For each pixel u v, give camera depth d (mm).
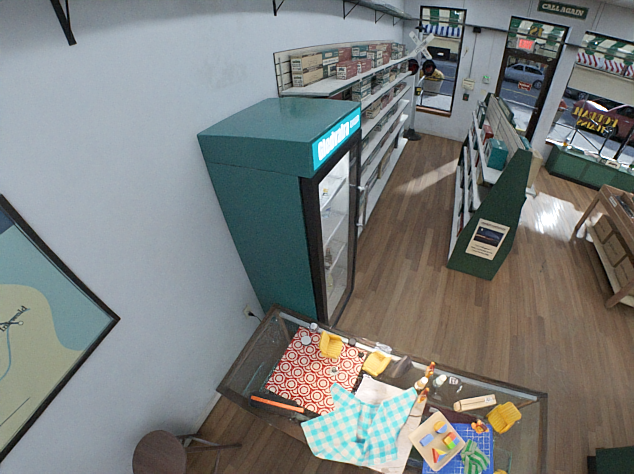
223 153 1060
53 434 624
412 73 4040
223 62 1026
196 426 1552
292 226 1191
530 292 2247
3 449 451
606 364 1541
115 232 824
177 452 934
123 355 944
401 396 949
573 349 1723
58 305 640
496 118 2465
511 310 2137
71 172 608
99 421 828
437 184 3742
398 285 2493
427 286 2454
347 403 949
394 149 4382
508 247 2060
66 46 457
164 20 685
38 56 407
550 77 3286
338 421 893
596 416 1278
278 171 997
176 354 1286
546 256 2569
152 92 780
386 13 2804
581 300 2066
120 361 930
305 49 1547
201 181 1185
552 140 3955
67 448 675
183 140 1004
